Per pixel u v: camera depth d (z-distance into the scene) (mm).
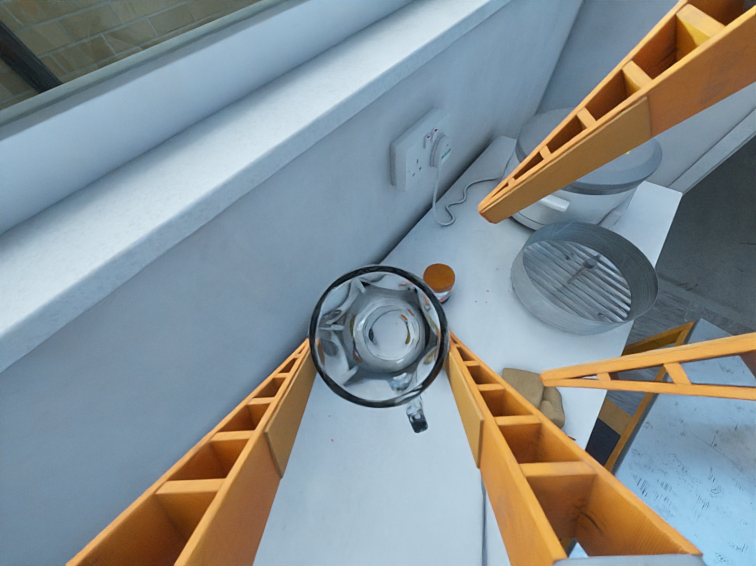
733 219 1655
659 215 640
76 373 250
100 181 257
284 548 393
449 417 461
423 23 391
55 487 294
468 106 612
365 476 428
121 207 235
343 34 383
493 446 69
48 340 220
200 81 284
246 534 66
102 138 249
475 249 634
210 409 442
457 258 625
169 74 262
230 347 401
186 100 283
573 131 98
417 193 641
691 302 1414
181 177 250
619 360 72
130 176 257
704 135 923
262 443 76
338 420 473
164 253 256
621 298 520
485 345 518
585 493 60
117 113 248
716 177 1838
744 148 1957
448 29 378
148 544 60
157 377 325
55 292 192
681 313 1389
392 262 634
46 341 219
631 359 70
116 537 55
